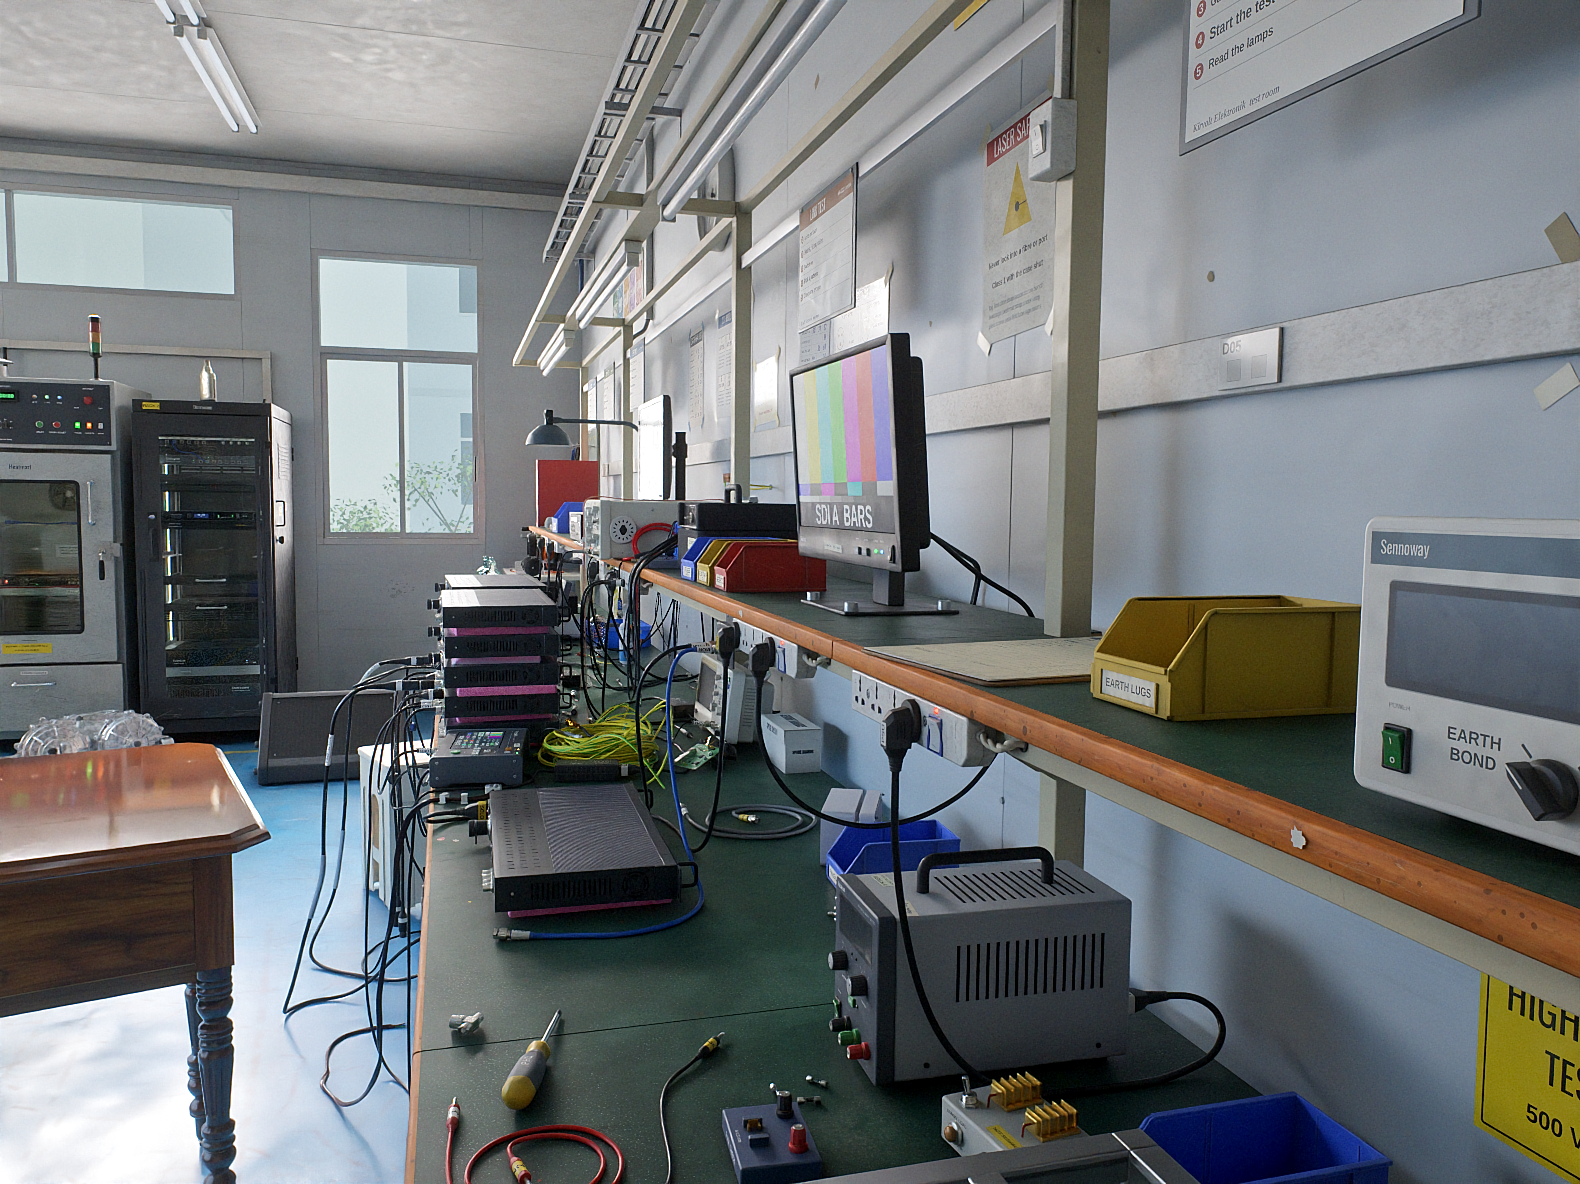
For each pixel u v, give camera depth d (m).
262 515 5.620
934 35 1.610
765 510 2.155
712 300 3.413
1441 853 0.482
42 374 6.011
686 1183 0.898
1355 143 0.992
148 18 4.393
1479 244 0.874
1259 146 1.109
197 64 4.641
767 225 2.818
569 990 1.247
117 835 1.689
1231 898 1.161
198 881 1.868
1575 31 0.798
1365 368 0.960
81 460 5.411
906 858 1.556
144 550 5.489
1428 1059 0.928
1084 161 1.209
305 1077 2.463
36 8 4.314
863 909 1.061
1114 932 1.083
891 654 1.050
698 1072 1.072
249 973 2.994
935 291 1.850
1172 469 1.248
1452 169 0.897
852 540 1.495
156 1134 2.238
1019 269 1.575
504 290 6.619
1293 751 0.678
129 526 5.655
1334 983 1.026
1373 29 0.824
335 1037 2.647
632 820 1.694
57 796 1.902
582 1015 1.187
